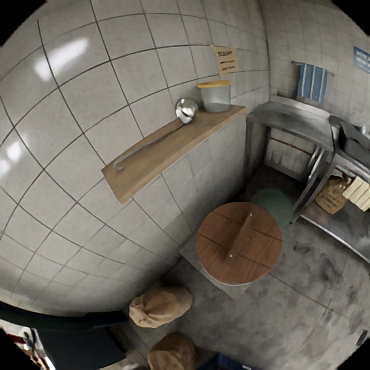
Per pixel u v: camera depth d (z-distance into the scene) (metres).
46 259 0.265
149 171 0.284
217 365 0.304
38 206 0.224
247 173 1.205
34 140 0.166
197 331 0.664
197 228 1.070
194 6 0.184
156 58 0.283
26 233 0.193
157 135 0.398
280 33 0.403
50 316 0.202
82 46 0.127
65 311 0.355
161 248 0.815
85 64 0.168
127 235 0.550
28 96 0.099
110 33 0.147
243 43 0.446
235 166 1.052
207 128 0.358
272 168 1.597
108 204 0.421
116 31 0.152
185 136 0.351
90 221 0.388
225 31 0.338
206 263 0.432
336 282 0.503
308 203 0.794
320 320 0.341
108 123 0.307
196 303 0.847
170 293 0.626
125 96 0.301
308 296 0.579
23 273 0.163
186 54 0.331
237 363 0.345
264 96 0.916
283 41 0.454
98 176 0.355
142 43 0.224
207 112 0.447
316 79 0.483
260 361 0.297
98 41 0.145
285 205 0.765
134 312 0.450
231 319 0.689
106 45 0.168
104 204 0.409
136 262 0.689
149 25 0.188
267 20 0.356
